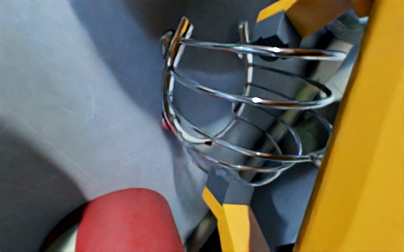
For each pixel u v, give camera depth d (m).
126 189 0.148
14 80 0.085
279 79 0.223
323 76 0.258
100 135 0.119
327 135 0.273
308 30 0.065
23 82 0.087
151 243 0.117
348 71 0.308
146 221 0.130
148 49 0.115
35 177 0.107
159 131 0.147
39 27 0.082
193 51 0.135
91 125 0.113
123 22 0.101
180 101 0.147
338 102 0.289
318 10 0.058
